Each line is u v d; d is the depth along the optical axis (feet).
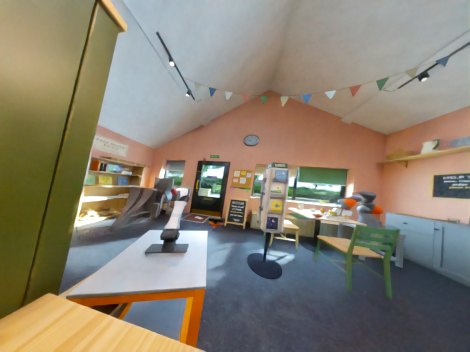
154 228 6.261
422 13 3.855
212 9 4.332
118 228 0.629
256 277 3.457
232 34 5.253
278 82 8.620
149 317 1.636
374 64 5.381
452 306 3.057
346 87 6.705
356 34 4.915
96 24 0.899
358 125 8.196
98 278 1.187
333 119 8.517
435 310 2.899
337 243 4.031
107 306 2.347
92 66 0.911
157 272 1.331
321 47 5.811
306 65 6.794
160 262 1.496
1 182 0.634
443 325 2.556
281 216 3.877
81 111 0.889
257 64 7.078
